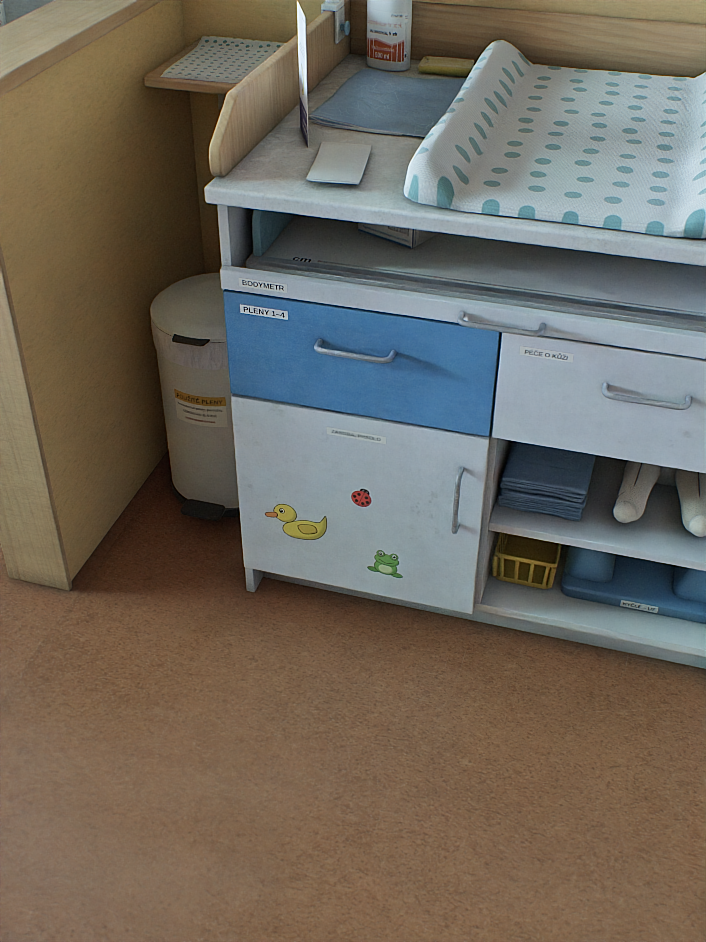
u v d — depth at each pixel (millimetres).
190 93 2431
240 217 1813
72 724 1986
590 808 1845
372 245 1889
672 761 1924
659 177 1670
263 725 1985
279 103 1903
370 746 1948
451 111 1778
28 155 1857
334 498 2024
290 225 1953
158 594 2260
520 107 1922
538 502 1987
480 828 1813
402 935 1662
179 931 1666
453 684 2065
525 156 1732
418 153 1630
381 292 1739
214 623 2193
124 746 1946
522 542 2241
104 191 2135
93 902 1704
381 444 1918
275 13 2271
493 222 1594
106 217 2161
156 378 2528
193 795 1864
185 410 2306
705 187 1567
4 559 2345
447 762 1920
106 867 1753
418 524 2002
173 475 2488
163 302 2259
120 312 2292
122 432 2403
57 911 1692
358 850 1779
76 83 1966
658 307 1713
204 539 2400
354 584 2141
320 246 1885
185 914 1688
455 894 1717
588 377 1721
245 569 2231
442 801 1855
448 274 1802
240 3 2280
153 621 2197
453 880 1736
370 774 1899
